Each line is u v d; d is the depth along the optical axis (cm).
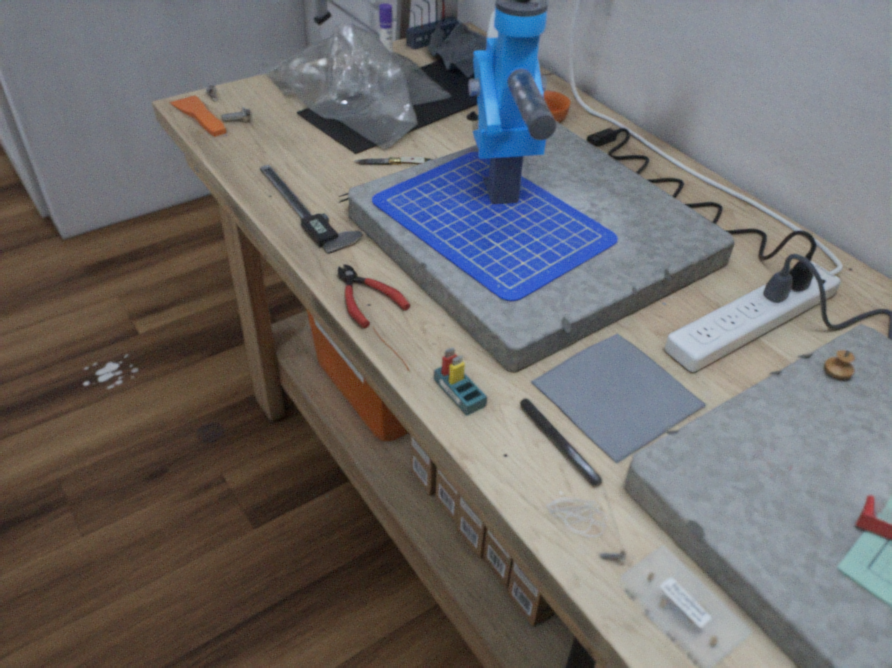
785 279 104.7
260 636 158.3
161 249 244.2
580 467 89.0
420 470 155.4
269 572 168.1
